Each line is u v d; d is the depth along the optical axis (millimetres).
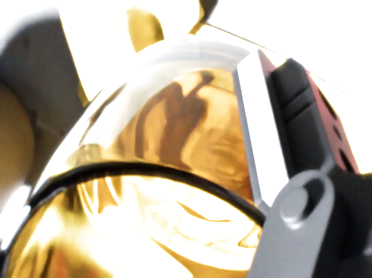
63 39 375
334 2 300
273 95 118
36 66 390
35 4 376
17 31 388
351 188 94
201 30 332
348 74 289
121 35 328
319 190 91
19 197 429
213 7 328
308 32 310
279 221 94
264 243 93
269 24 318
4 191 368
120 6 335
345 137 118
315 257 85
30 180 420
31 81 395
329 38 307
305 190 91
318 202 90
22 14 383
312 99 112
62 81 384
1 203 368
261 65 122
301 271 85
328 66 311
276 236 92
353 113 310
